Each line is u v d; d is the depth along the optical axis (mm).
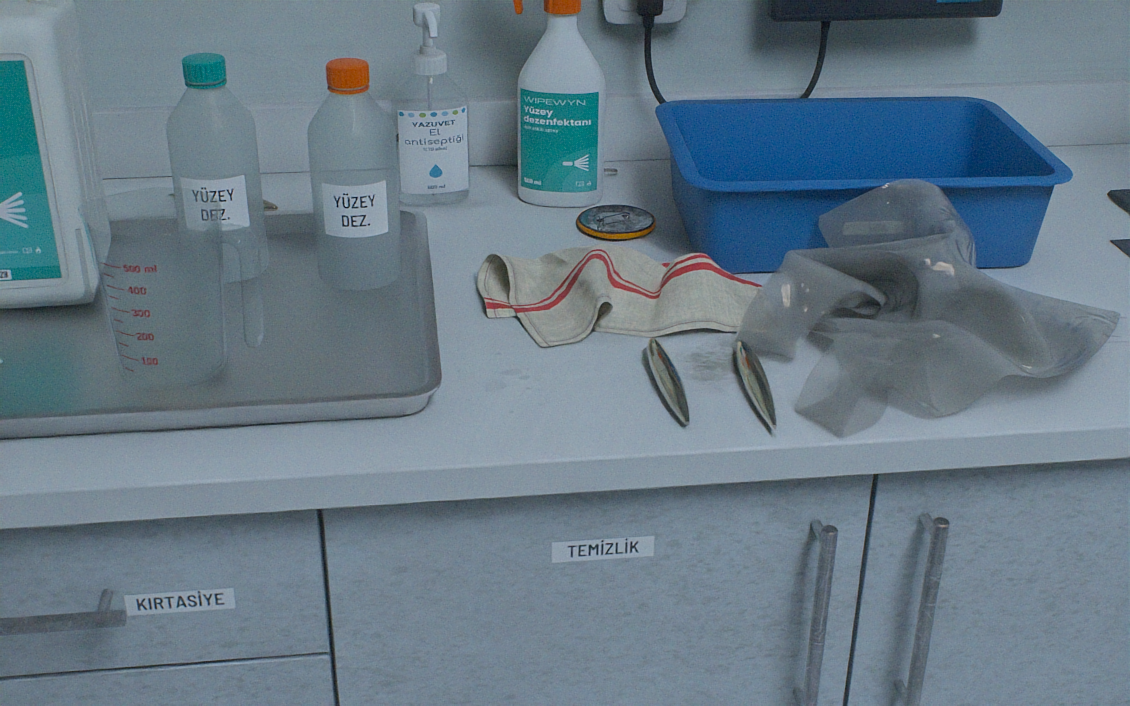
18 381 1028
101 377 1035
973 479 1023
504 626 1030
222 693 1025
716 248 1199
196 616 990
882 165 1391
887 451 977
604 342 1099
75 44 1116
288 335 1099
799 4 1366
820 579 1005
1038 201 1197
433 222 1313
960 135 1385
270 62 1389
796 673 1089
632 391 1029
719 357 1079
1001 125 1317
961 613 1083
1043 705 1141
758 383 1008
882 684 1107
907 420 996
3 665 988
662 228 1307
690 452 957
